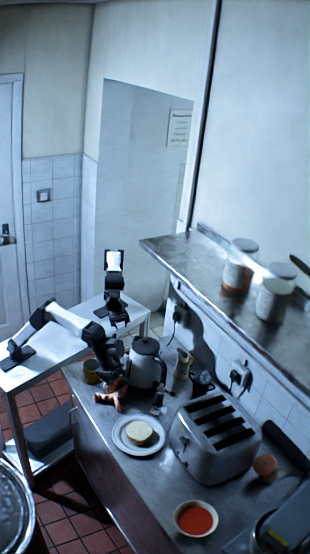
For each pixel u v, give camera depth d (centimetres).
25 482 135.3
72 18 215.6
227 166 156.5
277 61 122.3
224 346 181.9
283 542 98.4
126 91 238.0
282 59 120.3
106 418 167.1
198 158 170.3
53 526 202.3
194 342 202.0
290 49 116.2
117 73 211.2
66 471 236.5
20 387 179.1
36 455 222.8
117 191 272.5
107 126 244.3
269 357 115.9
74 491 225.2
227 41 138.3
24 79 223.3
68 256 306.7
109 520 211.4
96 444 182.0
